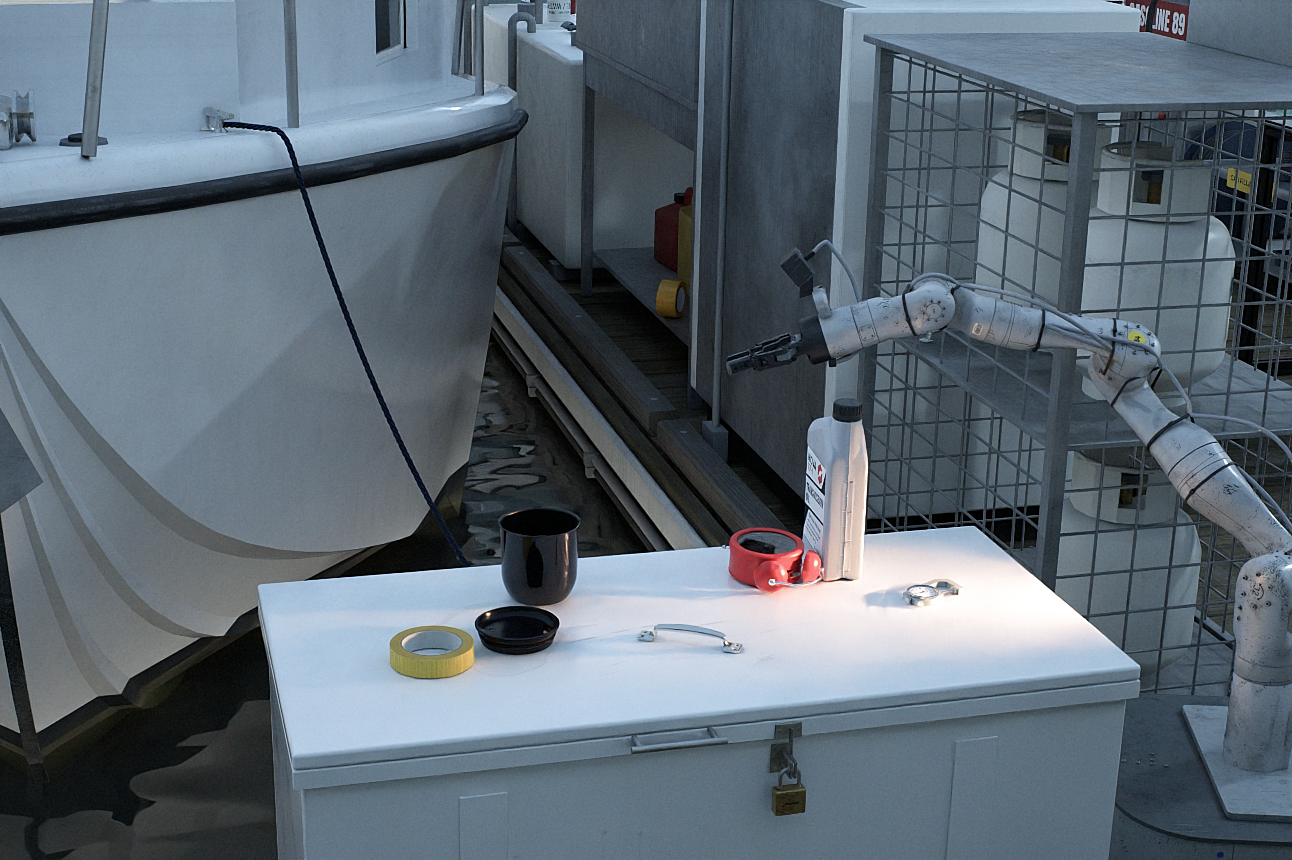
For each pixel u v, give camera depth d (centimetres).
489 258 511.7
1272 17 364.2
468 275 485.6
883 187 400.0
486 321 529.6
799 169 442.1
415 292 446.9
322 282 390.1
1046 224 372.4
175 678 467.2
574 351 612.1
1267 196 515.4
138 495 358.7
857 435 271.3
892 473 440.4
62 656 372.0
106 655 388.6
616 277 640.7
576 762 235.6
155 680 428.7
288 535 415.3
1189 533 360.3
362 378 432.3
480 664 248.8
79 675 384.0
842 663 251.3
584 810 238.0
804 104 436.1
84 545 354.9
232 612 433.9
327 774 226.1
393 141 392.1
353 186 379.5
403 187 404.3
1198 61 364.1
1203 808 277.4
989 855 256.4
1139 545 354.8
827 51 419.9
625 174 679.9
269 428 394.2
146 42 349.1
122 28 347.2
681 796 241.0
